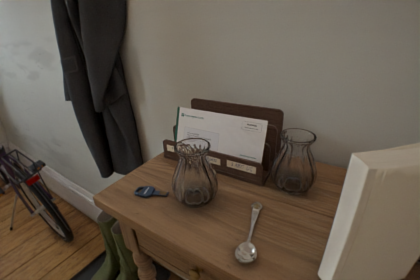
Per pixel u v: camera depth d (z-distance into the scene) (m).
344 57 0.456
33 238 1.353
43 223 1.471
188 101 0.720
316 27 0.463
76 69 0.787
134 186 0.485
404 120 0.434
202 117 0.539
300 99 0.536
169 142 0.554
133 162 0.922
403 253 0.242
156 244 0.448
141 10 0.687
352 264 0.245
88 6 0.665
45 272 1.144
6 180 1.731
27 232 1.395
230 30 0.565
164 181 0.496
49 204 1.078
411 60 0.393
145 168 0.545
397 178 0.197
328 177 0.481
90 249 1.290
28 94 1.418
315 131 0.544
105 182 1.237
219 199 0.438
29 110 1.506
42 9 0.985
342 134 0.513
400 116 0.436
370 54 0.428
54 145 1.461
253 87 0.588
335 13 0.435
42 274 1.132
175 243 0.353
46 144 1.542
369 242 0.231
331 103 0.503
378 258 0.243
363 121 0.479
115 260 1.112
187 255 0.345
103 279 1.065
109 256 1.094
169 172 0.526
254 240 0.351
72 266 1.186
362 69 0.446
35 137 1.627
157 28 0.680
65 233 1.156
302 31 0.481
